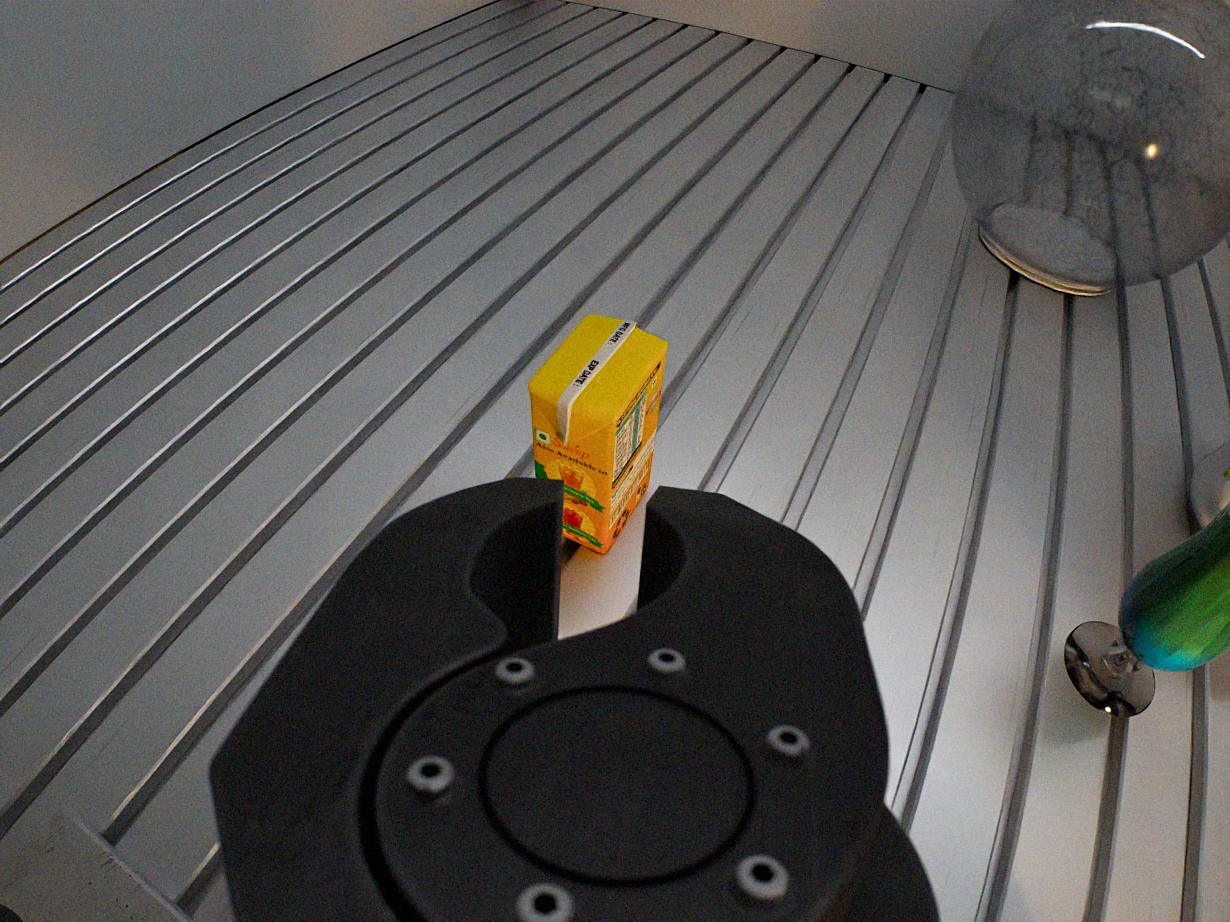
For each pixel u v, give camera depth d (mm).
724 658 78
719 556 103
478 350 454
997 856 275
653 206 582
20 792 258
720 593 92
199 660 307
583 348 302
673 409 427
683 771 61
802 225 575
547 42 847
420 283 499
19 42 453
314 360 442
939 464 408
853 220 609
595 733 65
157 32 558
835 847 53
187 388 422
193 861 250
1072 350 490
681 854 52
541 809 56
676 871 50
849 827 55
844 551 365
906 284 528
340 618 80
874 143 695
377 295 489
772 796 59
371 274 505
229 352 445
